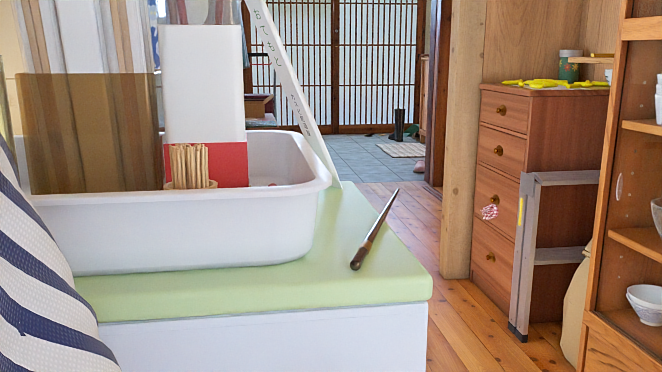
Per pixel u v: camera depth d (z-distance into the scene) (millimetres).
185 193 330
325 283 343
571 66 2093
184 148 359
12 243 165
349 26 6148
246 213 347
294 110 543
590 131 1827
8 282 159
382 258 380
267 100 4578
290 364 353
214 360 345
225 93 435
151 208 337
